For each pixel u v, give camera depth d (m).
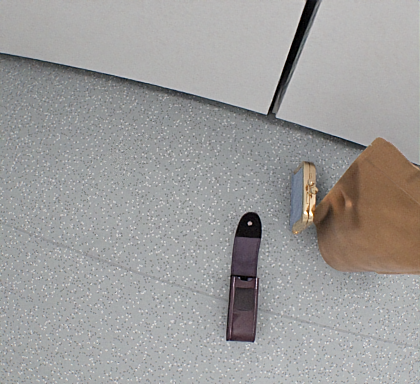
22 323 0.544
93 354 0.535
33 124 0.637
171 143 0.629
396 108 0.409
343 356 0.539
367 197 0.376
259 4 0.327
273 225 0.595
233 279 0.533
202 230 0.591
